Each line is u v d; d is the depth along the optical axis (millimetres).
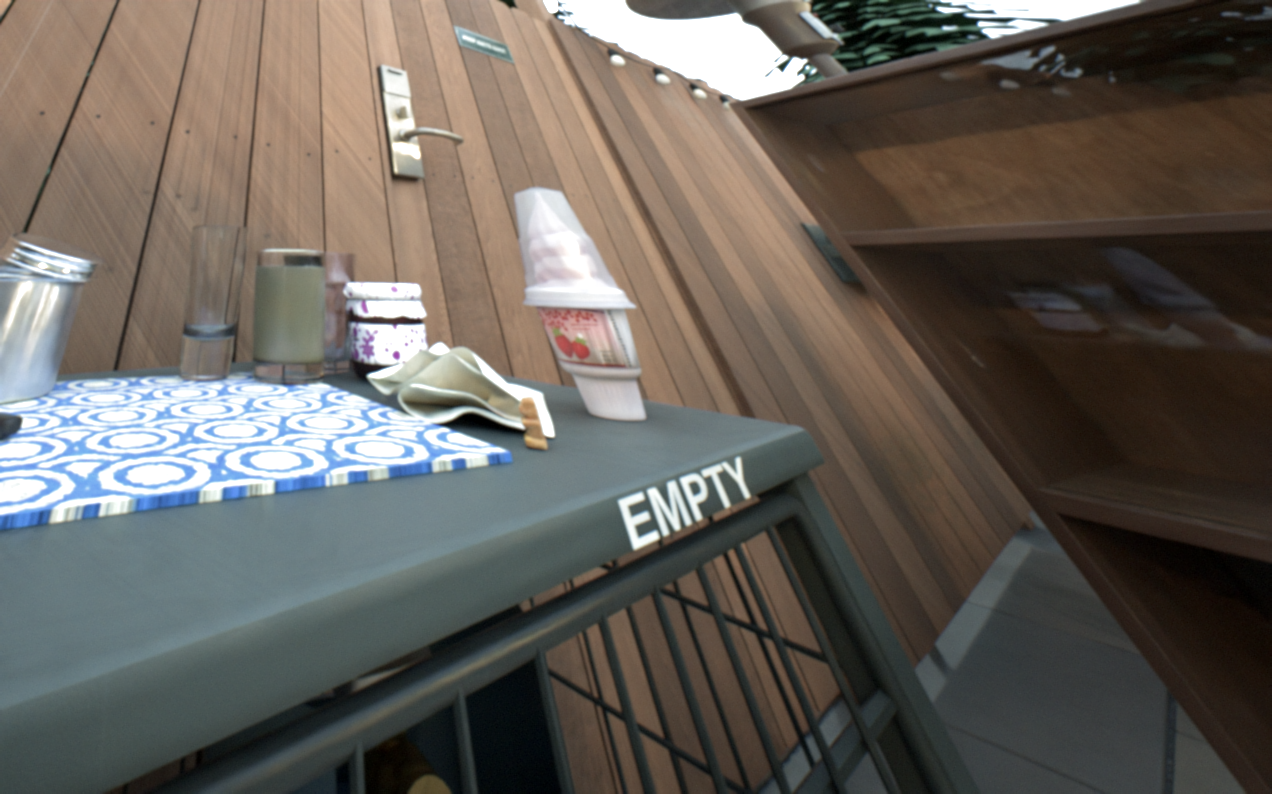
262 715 114
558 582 167
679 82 2197
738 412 1006
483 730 283
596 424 297
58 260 357
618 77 1813
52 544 154
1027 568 1169
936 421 1425
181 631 117
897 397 1388
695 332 1101
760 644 266
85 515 171
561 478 214
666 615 185
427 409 318
